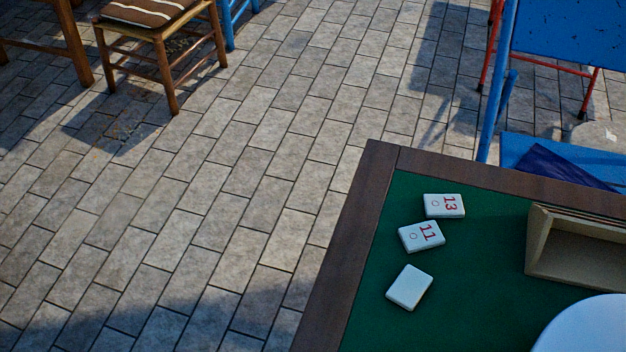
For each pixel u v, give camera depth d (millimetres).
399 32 2116
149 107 1775
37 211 1445
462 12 2249
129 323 1209
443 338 431
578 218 462
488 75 1920
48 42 2093
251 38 2076
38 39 2114
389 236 507
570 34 822
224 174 1558
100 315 1220
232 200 1488
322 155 1616
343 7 2256
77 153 1616
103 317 1217
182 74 1908
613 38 806
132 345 1169
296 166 1583
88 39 2097
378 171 565
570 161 979
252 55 1991
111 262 1331
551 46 835
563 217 435
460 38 2096
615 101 1833
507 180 557
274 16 2199
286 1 2292
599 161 980
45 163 1584
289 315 1238
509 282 469
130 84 1869
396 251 494
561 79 1917
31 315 1208
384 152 586
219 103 1789
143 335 1189
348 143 1654
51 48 1791
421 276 465
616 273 463
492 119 893
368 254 493
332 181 1542
